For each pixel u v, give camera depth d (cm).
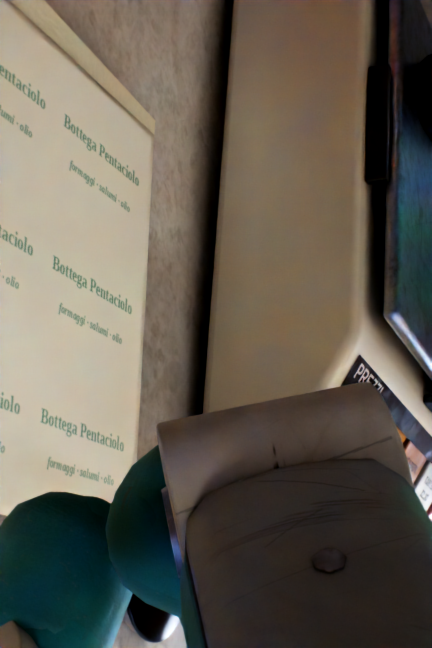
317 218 58.1
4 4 41.9
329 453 8.2
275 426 8.4
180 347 57.5
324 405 8.6
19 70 42.5
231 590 7.0
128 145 50.4
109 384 47.0
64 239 44.6
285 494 7.6
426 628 6.4
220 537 7.5
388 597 6.7
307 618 6.6
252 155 61.1
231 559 7.2
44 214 43.3
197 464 8.2
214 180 63.4
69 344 44.3
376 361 58.0
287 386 55.4
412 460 66.4
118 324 48.1
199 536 7.7
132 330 49.3
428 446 69.1
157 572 12.4
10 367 40.4
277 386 55.6
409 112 61.2
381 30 64.0
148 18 57.2
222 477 8.2
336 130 59.5
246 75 63.2
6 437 39.8
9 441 39.9
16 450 40.3
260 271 58.3
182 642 55.0
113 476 46.7
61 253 44.3
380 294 59.1
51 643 14.0
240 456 8.3
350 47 61.0
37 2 44.2
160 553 12.4
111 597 14.8
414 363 64.8
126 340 48.7
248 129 61.9
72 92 46.1
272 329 56.9
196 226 60.6
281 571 7.0
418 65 64.3
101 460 45.9
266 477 7.9
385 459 8.2
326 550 7.0
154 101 57.0
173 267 57.5
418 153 62.4
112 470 46.6
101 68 48.7
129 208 49.9
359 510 7.4
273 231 58.9
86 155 46.8
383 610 6.6
